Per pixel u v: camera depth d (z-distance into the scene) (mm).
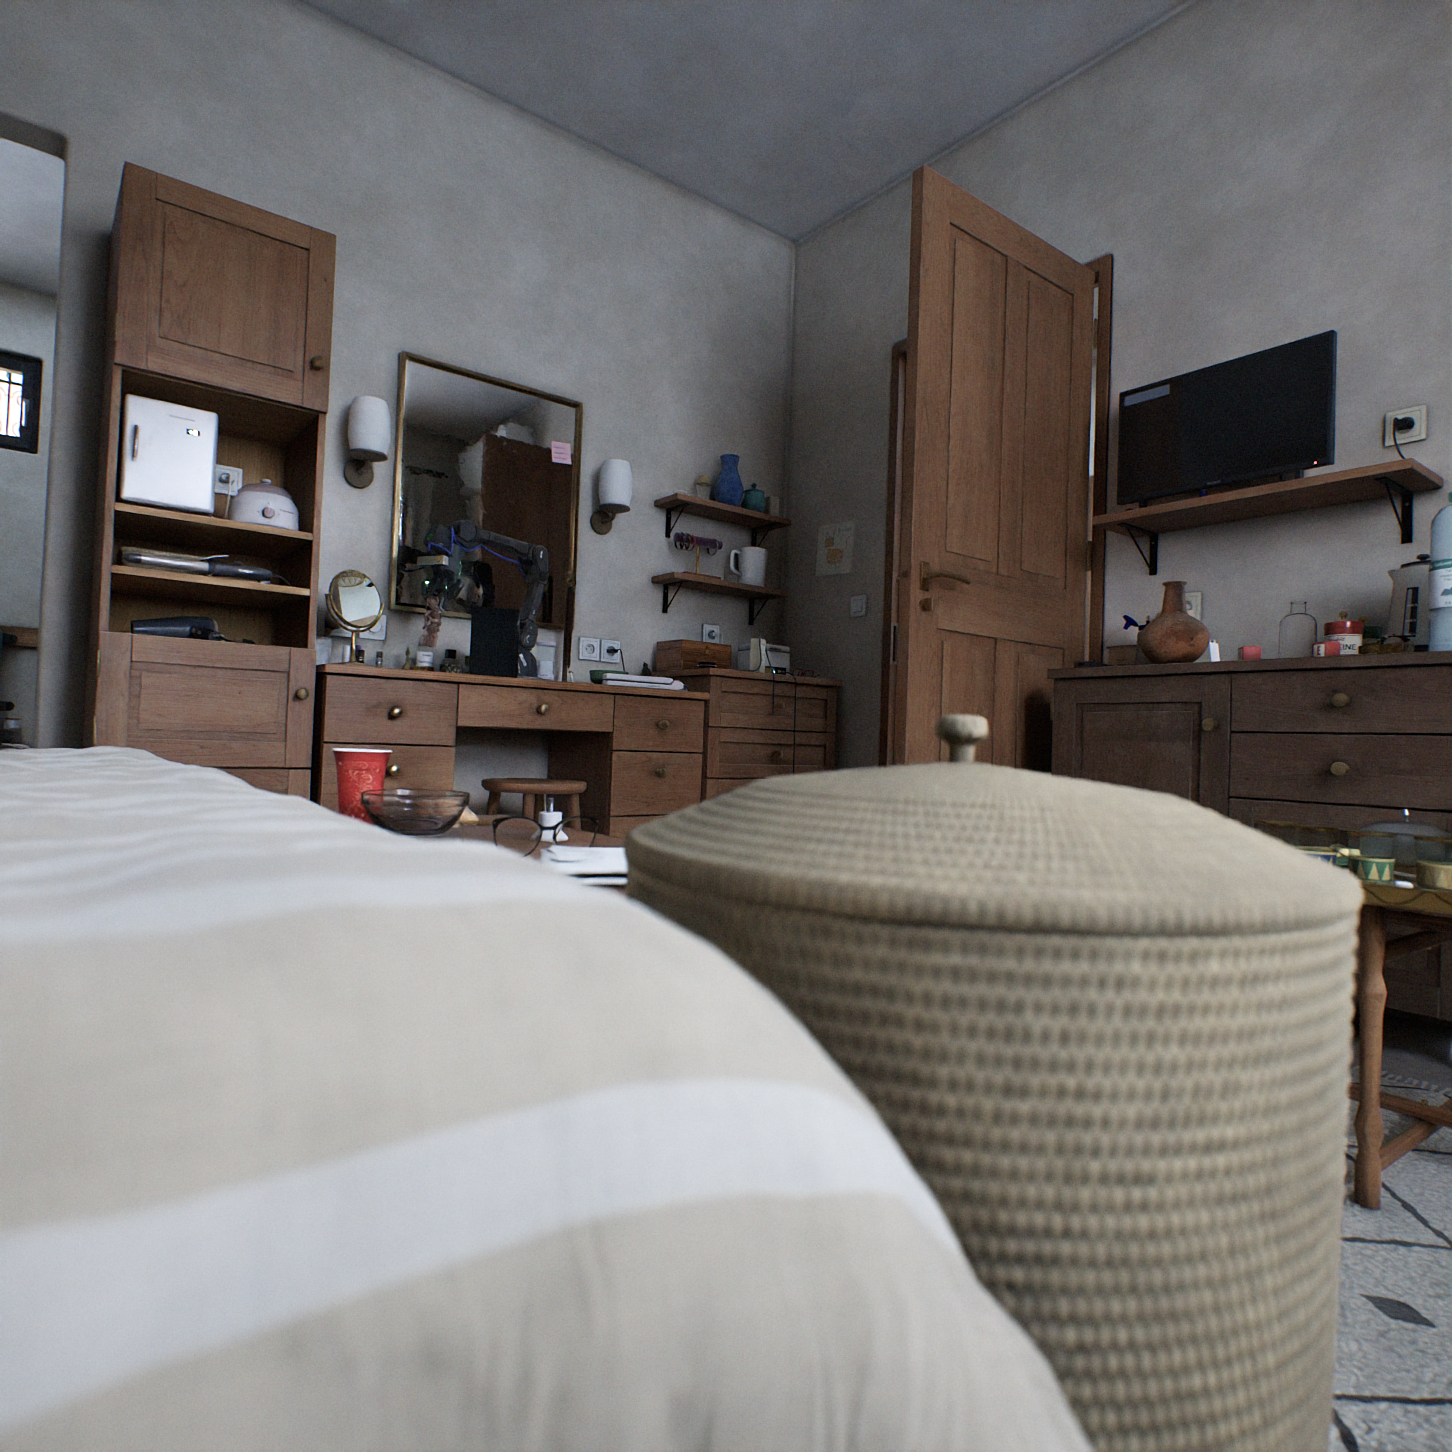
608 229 3460
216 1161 183
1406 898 1144
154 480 2233
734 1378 218
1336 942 404
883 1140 289
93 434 2480
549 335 3310
